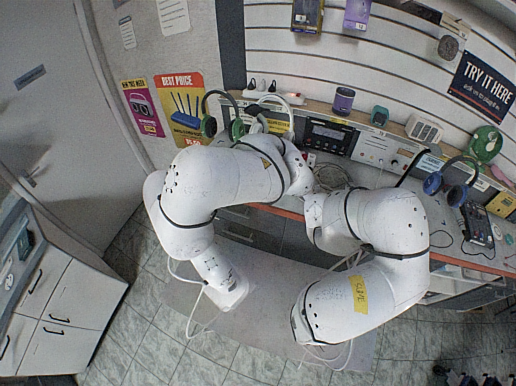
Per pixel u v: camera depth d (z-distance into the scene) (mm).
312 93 710
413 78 482
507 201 433
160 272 1250
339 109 614
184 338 953
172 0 501
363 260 688
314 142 747
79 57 636
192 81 846
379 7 353
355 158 723
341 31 476
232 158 203
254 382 792
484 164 512
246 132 874
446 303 787
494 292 489
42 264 438
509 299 734
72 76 657
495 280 435
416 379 642
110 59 832
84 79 753
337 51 539
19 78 314
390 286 153
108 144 1153
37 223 497
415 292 148
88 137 959
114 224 1390
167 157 1511
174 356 861
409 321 958
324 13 445
